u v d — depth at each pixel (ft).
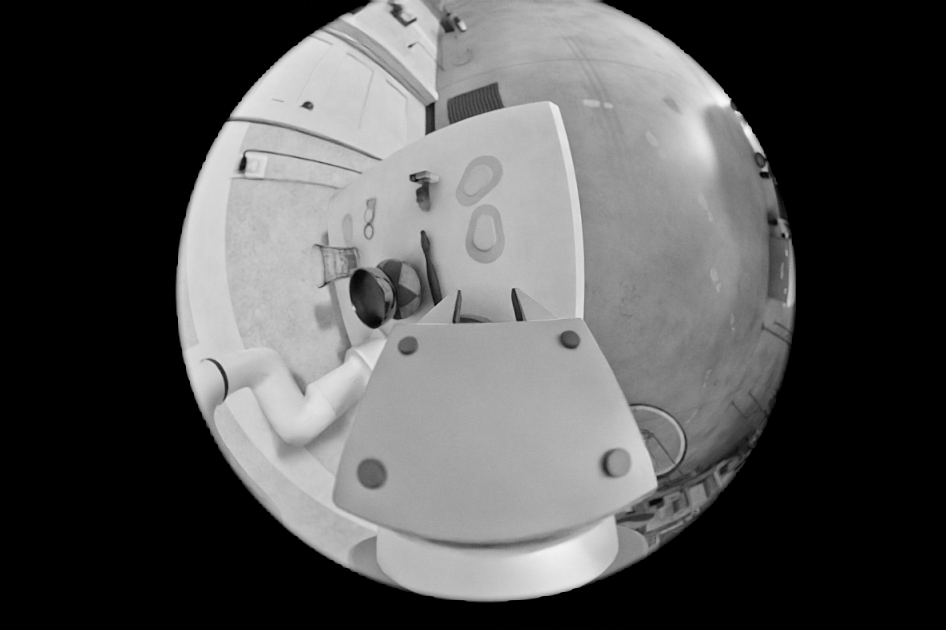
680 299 2.438
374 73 1.412
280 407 0.360
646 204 2.361
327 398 0.605
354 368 0.846
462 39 2.105
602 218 2.750
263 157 0.505
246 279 0.625
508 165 0.638
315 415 0.502
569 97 2.206
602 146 2.360
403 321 1.017
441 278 0.858
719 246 1.774
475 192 0.703
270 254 0.844
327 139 1.124
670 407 2.794
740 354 1.609
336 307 1.563
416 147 0.740
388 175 0.832
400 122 2.545
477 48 2.193
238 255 0.531
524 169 0.624
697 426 2.365
